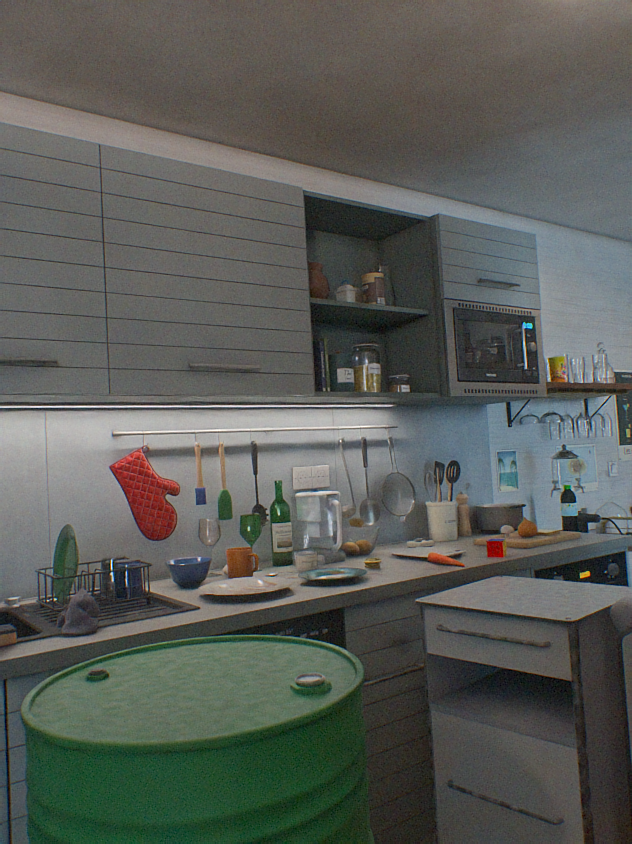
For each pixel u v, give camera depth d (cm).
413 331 283.2
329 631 190.1
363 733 121.0
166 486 228.6
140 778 97.0
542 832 163.5
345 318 274.1
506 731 170.2
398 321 286.5
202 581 216.1
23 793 143.2
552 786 161.7
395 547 278.9
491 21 194.4
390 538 291.4
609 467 386.0
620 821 167.4
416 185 310.1
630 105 247.6
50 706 117.3
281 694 116.6
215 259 218.1
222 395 217.5
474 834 176.8
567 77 226.3
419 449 304.9
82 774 99.5
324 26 192.3
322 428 270.3
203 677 128.5
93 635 158.1
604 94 238.7
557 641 160.7
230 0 179.3
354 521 281.1
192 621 166.6
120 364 197.8
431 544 274.5
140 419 232.8
